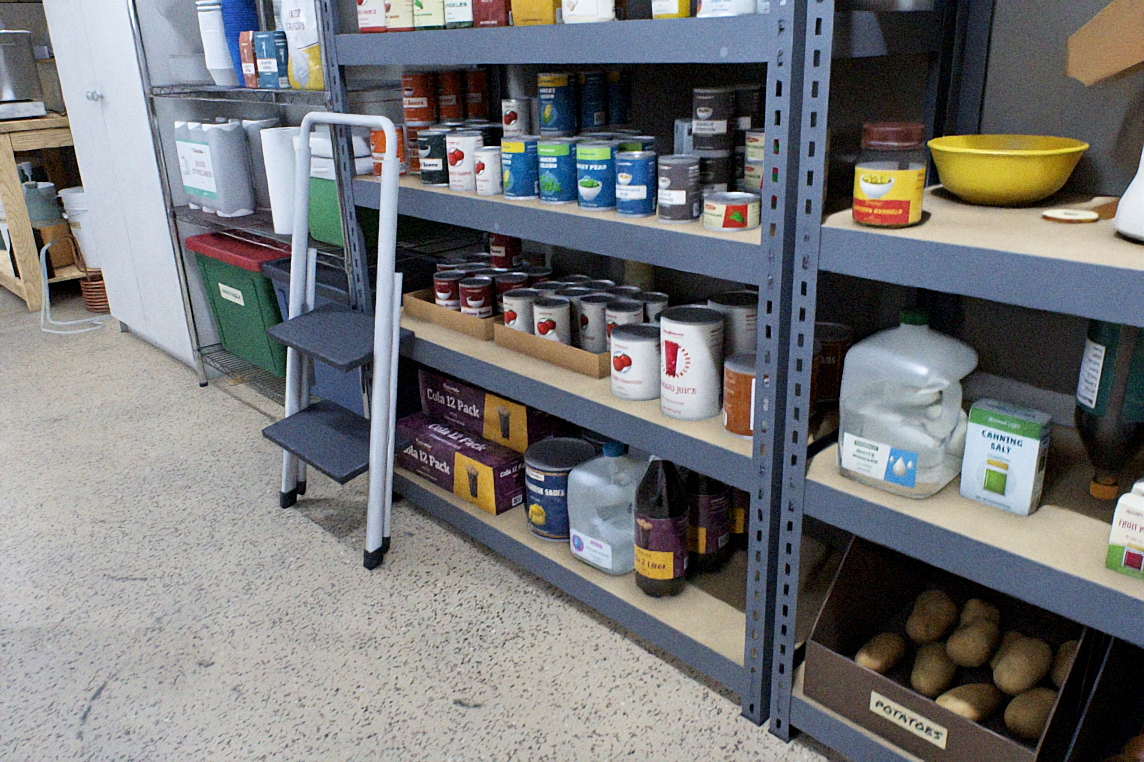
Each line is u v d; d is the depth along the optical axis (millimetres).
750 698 1571
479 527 2089
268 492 2461
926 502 1278
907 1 1528
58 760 1551
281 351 2854
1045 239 1108
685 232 1409
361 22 1965
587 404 1687
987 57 1458
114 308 3816
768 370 1353
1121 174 1363
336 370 2553
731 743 1537
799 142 1245
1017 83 1436
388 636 1847
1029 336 1527
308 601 1972
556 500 1943
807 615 1700
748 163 1463
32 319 4151
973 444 1256
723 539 1827
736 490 1856
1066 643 1512
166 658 1803
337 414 2273
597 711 1622
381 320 1959
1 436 2885
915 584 1713
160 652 1822
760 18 1208
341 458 2072
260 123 2804
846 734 1434
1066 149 1234
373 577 2053
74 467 2650
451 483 2194
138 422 2956
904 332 1378
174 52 2968
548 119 1760
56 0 3318
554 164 1654
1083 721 1201
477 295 2039
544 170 1667
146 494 2474
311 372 2308
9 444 2823
